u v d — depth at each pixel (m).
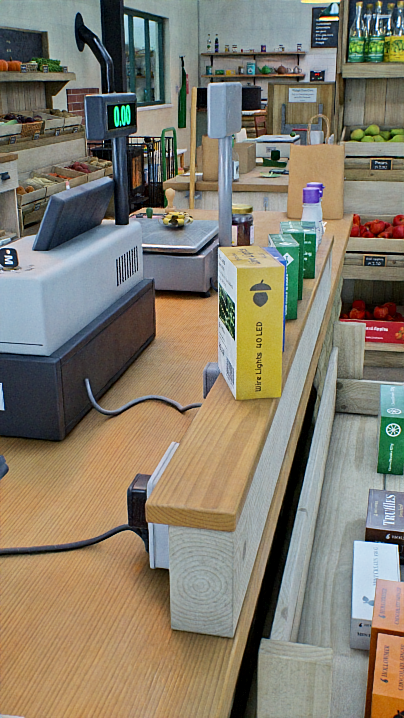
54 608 0.639
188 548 0.582
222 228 1.608
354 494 1.307
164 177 6.378
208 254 1.535
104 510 0.784
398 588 0.854
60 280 0.929
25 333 0.903
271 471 0.776
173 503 0.570
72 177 6.139
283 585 0.834
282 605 0.802
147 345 1.257
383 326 3.772
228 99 1.476
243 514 0.610
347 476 1.366
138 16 9.476
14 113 6.100
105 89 7.562
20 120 5.980
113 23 8.066
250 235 1.947
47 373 0.900
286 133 6.091
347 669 0.920
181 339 1.296
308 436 1.571
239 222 1.919
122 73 8.156
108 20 8.067
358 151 3.786
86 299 1.017
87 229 1.144
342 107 3.986
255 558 0.703
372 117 4.024
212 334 1.320
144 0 9.374
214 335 1.315
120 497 0.808
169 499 0.576
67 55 7.256
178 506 0.568
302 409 1.045
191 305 1.490
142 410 1.019
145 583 0.669
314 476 1.087
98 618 0.626
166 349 1.249
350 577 1.090
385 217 3.809
